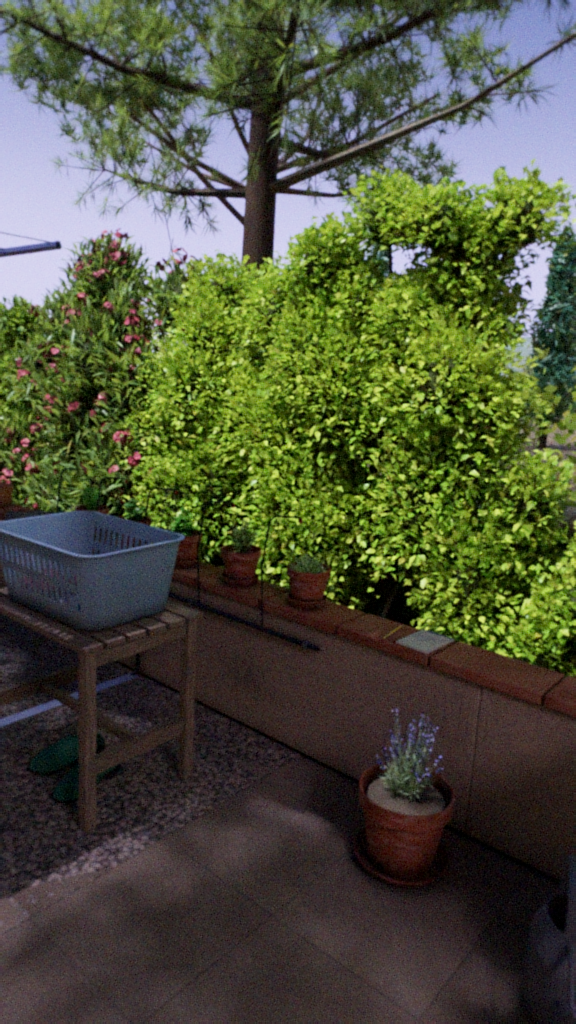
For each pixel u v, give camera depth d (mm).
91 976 1475
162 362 3402
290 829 1983
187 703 2142
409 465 2498
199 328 3377
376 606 3026
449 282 2600
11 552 2177
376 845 1810
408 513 2471
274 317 2870
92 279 3918
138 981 1469
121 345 3741
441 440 2563
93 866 1796
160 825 1970
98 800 2068
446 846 1945
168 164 6294
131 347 3573
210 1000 1433
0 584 3660
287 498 2805
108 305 3795
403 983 1497
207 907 1680
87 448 4047
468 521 2408
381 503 2607
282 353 2828
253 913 1668
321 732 2317
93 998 1424
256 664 2481
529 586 2457
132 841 1898
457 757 1992
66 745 2225
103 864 1805
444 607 2438
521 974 1536
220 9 5909
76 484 3790
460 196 2449
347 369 2748
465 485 2550
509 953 1591
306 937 1606
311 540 2804
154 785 2156
